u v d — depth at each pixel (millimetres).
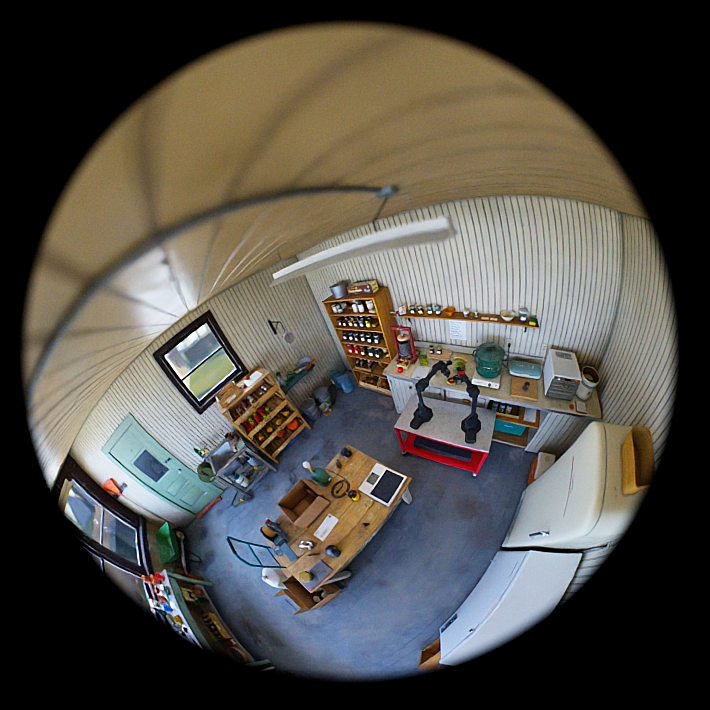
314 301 3447
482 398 1606
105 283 103
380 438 2587
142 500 1129
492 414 1479
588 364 912
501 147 151
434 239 468
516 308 1383
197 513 1897
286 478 2437
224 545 1441
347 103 81
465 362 1987
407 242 536
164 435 1709
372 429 2770
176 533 1294
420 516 1489
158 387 1681
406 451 2266
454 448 1752
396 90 58
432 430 1654
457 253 1508
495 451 1701
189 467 1957
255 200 260
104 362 373
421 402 1713
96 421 802
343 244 754
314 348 3598
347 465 1570
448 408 1777
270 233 635
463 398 1786
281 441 2908
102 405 937
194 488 1967
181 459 1873
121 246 97
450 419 1664
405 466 2093
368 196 602
